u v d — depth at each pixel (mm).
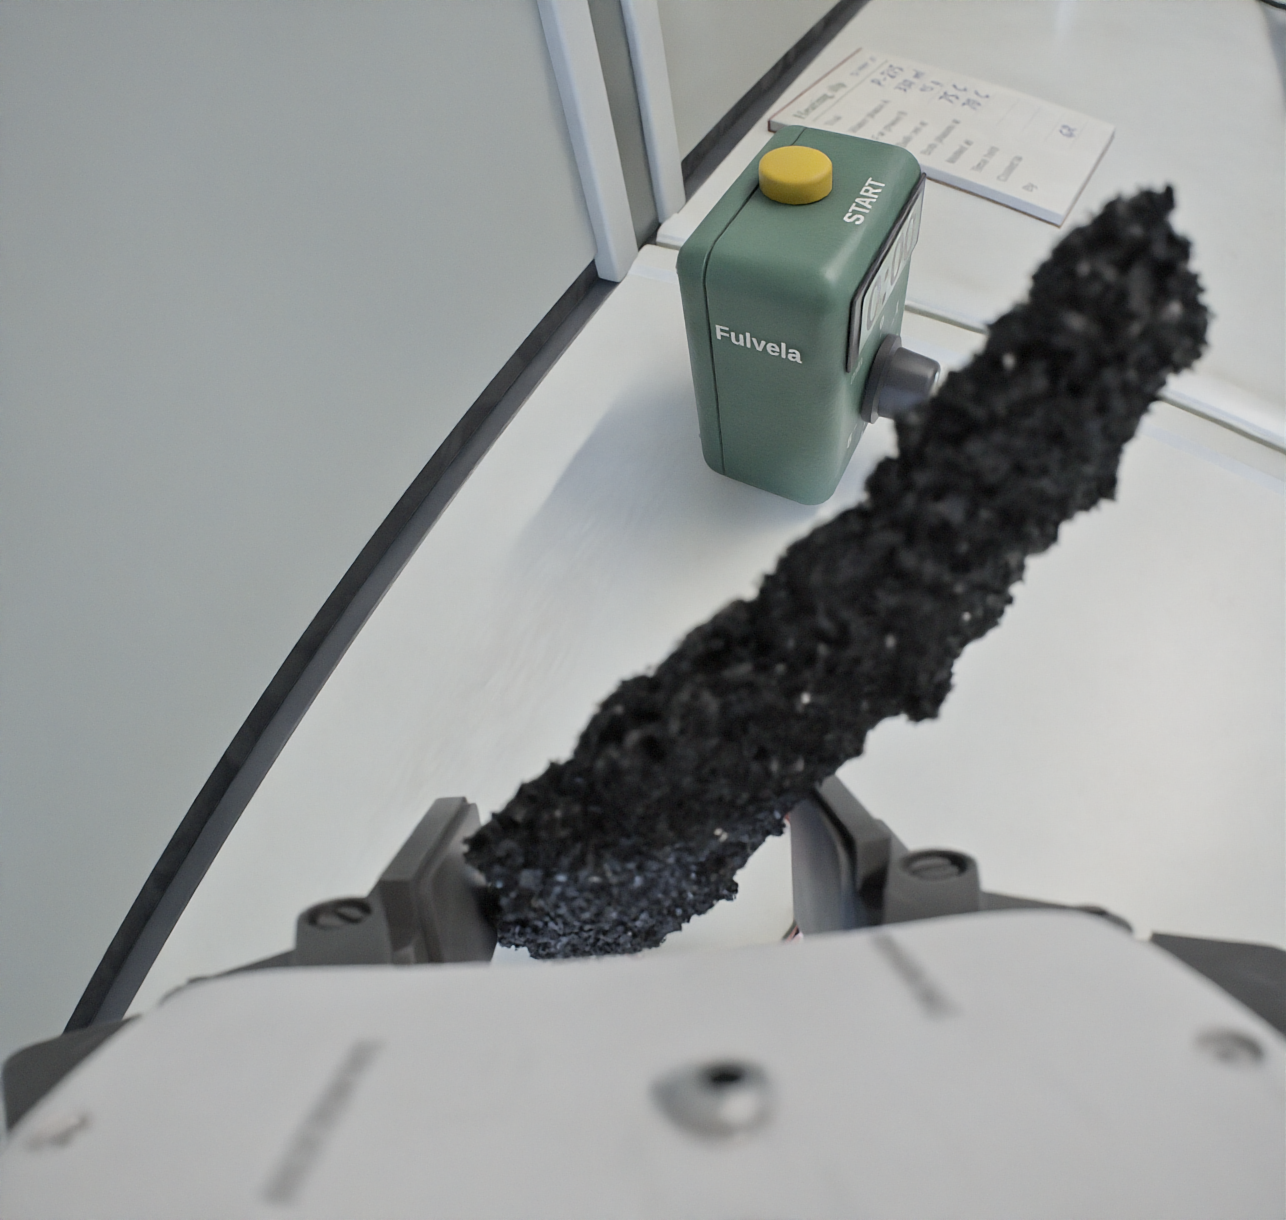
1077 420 68
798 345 176
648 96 259
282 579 213
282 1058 51
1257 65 349
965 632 99
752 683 88
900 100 333
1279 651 194
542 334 286
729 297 173
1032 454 72
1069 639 208
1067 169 295
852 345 175
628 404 270
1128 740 192
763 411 204
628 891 119
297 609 223
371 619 246
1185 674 197
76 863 173
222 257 153
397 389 225
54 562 145
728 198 177
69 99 105
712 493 248
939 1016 51
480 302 242
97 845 179
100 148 116
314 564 223
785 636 87
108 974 197
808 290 162
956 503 75
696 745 93
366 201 183
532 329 274
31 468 132
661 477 254
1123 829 182
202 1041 53
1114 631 207
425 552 255
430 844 114
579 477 259
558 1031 54
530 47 205
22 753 150
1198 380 238
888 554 80
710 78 303
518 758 218
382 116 173
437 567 251
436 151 195
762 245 166
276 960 93
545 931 132
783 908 189
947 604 86
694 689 91
